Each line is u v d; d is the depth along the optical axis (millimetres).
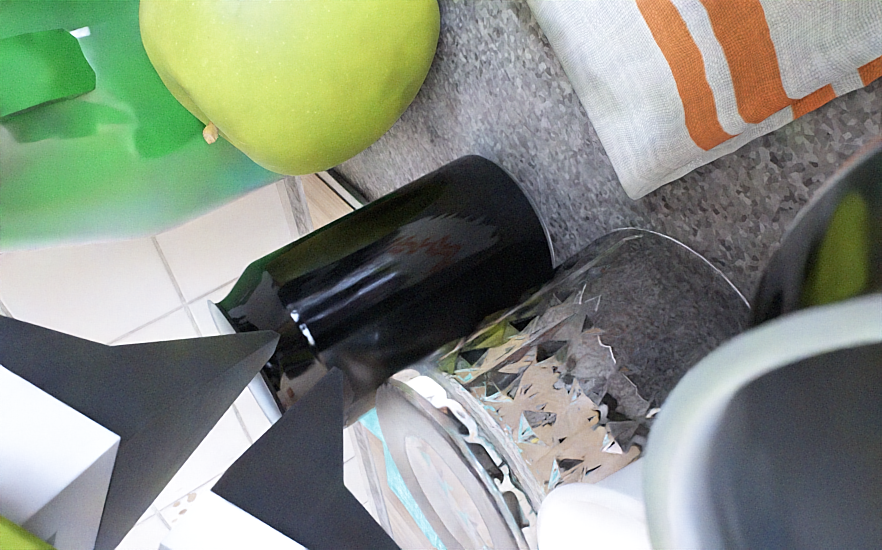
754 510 63
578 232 245
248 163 314
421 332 230
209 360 137
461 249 235
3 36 254
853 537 70
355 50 214
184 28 207
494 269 240
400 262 228
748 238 184
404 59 228
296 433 129
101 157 274
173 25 209
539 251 247
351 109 224
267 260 230
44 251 449
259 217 534
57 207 283
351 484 829
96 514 111
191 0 205
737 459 61
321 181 429
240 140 225
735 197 181
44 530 96
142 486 125
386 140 340
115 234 313
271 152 227
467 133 275
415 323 228
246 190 337
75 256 464
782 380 66
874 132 143
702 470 50
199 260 523
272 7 202
